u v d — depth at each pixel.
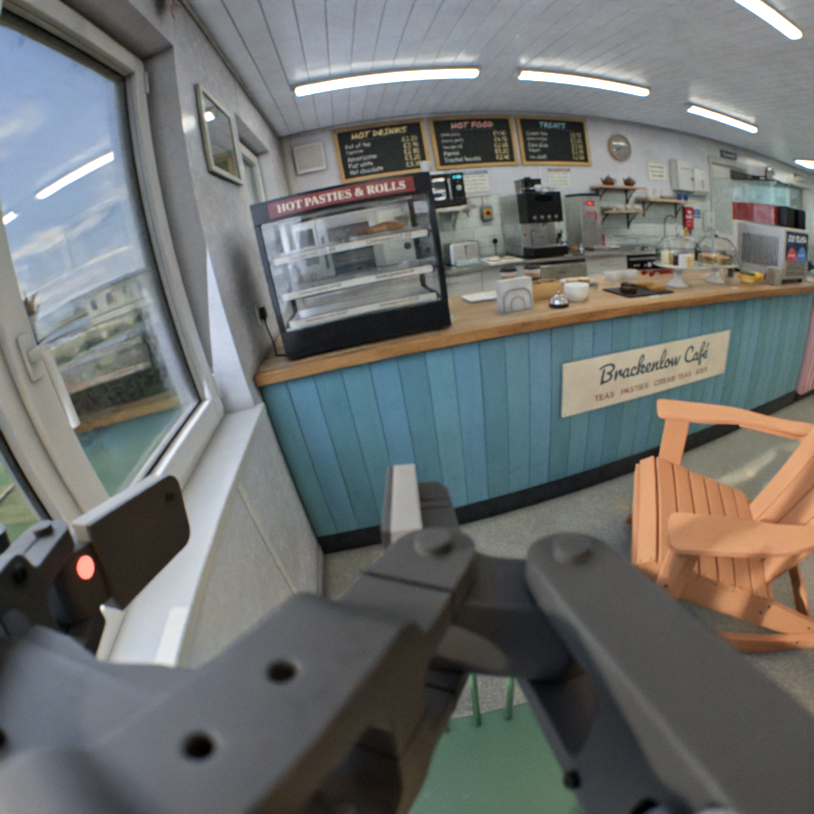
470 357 1.362
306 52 1.333
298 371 1.250
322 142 2.765
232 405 1.179
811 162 2.536
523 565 0.052
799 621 0.649
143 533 0.076
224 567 0.715
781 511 0.832
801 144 2.085
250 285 1.385
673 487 1.102
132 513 0.073
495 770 0.475
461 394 1.420
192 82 0.830
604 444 1.653
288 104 1.988
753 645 0.747
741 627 0.863
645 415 1.627
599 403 1.531
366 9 1.033
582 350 1.421
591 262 2.988
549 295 1.567
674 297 1.385
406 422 1.434
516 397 1.463
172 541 0.088
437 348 1.294
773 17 0.472
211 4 0.735
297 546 1.300
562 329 1.369
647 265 3.036
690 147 3.079
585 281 1.755
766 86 1.198
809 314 1.584
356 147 2.819
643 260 3.010
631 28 1.078
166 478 0.090
